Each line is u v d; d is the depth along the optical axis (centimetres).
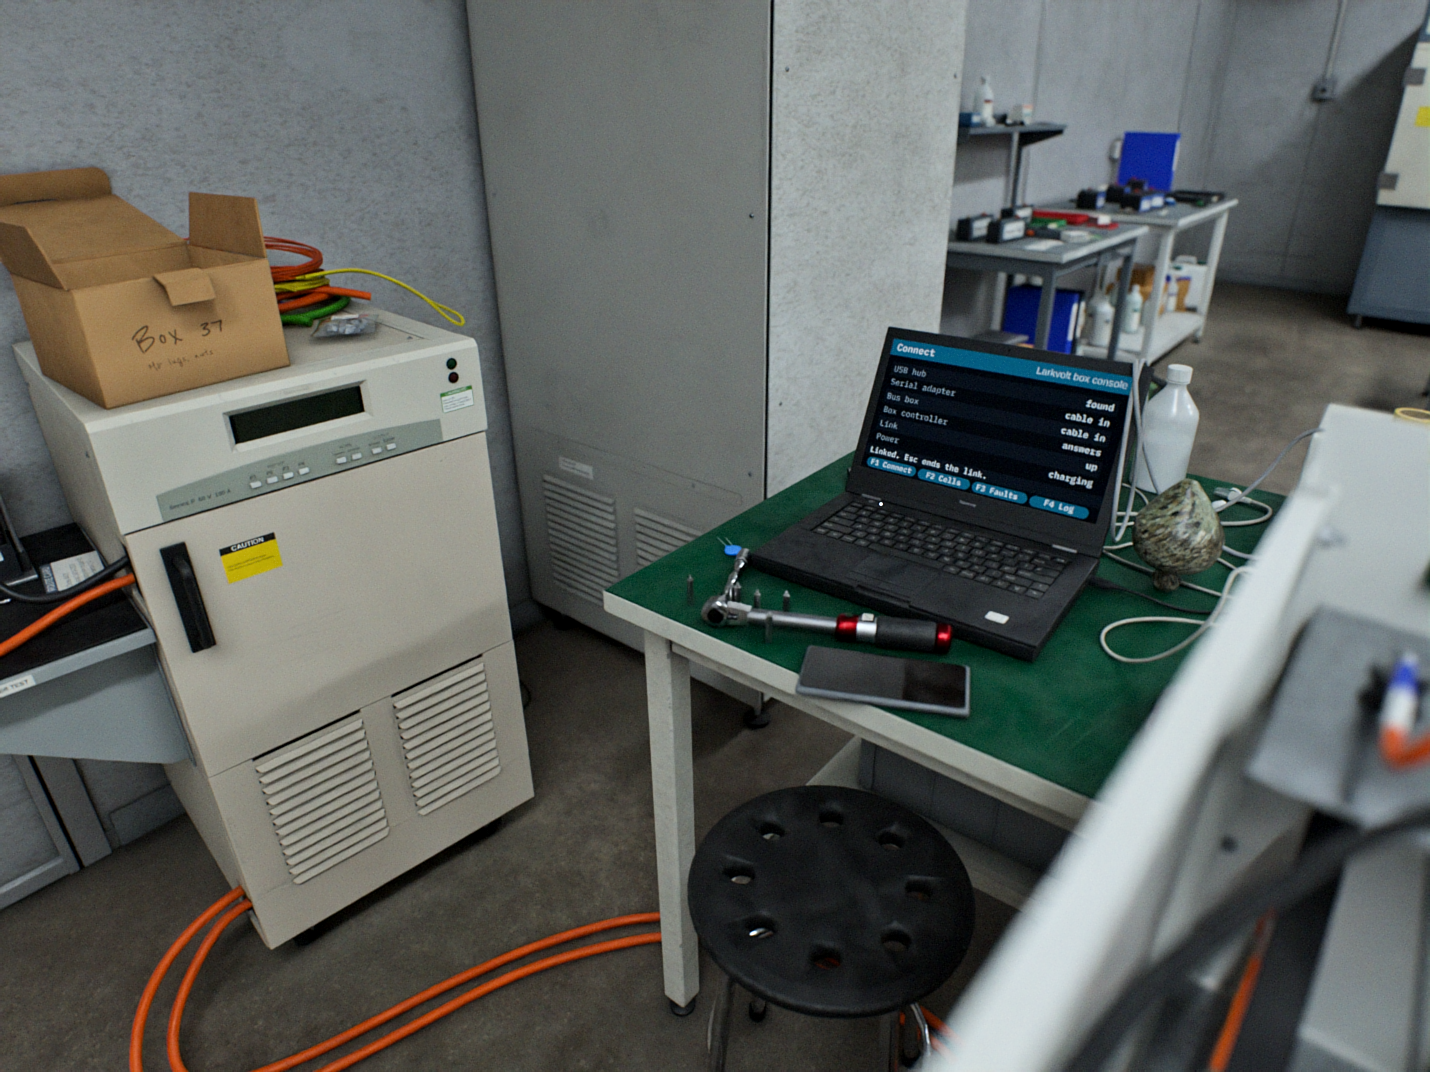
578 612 217.8
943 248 193.9
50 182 127.6
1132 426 100.4
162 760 118.5
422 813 144.8
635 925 148.8
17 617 108.9
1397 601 38.5
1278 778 30.2
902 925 94.2
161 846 164.3
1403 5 535.4
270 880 128.7
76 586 106.5
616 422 184.2
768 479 165.0
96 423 95.7
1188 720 23.0
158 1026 131.0
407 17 163.6
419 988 137.8
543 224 177.5
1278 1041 32.6
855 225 164.1
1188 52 546.8
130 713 113.6
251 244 110.3
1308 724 32.7
